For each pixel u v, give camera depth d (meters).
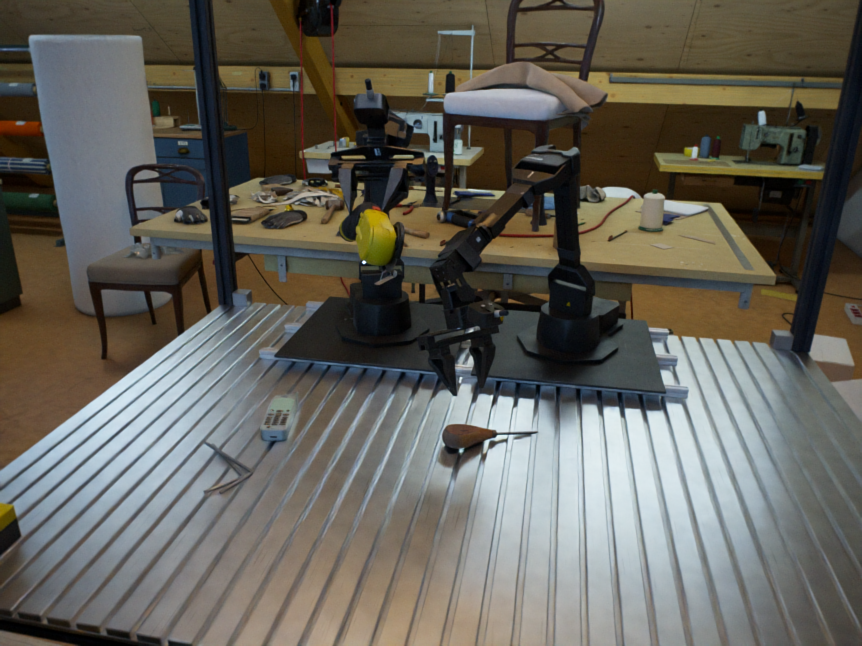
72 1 4.840
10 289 4.036
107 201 3.754
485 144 5.946
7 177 8.046
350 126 5.561
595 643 0.809
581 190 3.174
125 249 3.531
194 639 0.810
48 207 5.344
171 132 5.104
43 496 1.065
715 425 1.281
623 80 4.659
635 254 2.362
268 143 6.523
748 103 4.548
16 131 5.188
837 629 0.829
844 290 4.534
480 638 0.830
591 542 0.975
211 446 1.172
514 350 1.521
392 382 1.431
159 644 0.815
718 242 2.518
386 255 0.933
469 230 1.222
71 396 3.090
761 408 1.340
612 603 0.868
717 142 4.528
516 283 2.422
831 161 1.444
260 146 6.607
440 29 4.568
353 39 4.807
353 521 1.015
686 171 4.324
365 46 4.865
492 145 5.945
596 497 1.072
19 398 3.067
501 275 2.425
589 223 2.766
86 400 3.057
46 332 3.766
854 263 5.107
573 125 2.845
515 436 1.238
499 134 5.752
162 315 4.015
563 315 1.492
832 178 1.448
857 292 4.499
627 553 0.954
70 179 3.703
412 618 0.845
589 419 1.296
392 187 1.041
